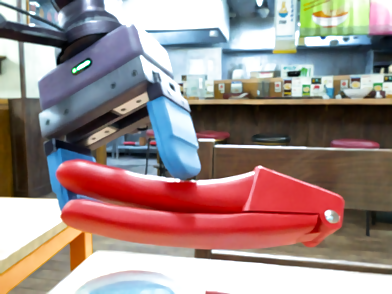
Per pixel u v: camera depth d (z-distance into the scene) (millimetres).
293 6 4380
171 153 225
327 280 361
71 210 228
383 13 4160
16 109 3241
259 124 3470
